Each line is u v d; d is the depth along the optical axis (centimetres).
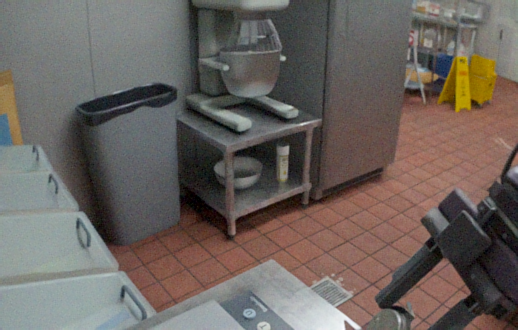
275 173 262.5
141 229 231.6
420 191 285.3
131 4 194.4
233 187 218.6
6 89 153.9
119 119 192.2
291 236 240.3
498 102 485.8
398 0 221.0
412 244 236.3
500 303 31.9
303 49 226.0
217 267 217.8
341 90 227.4
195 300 68.8
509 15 561.9
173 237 237.5
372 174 291.2
